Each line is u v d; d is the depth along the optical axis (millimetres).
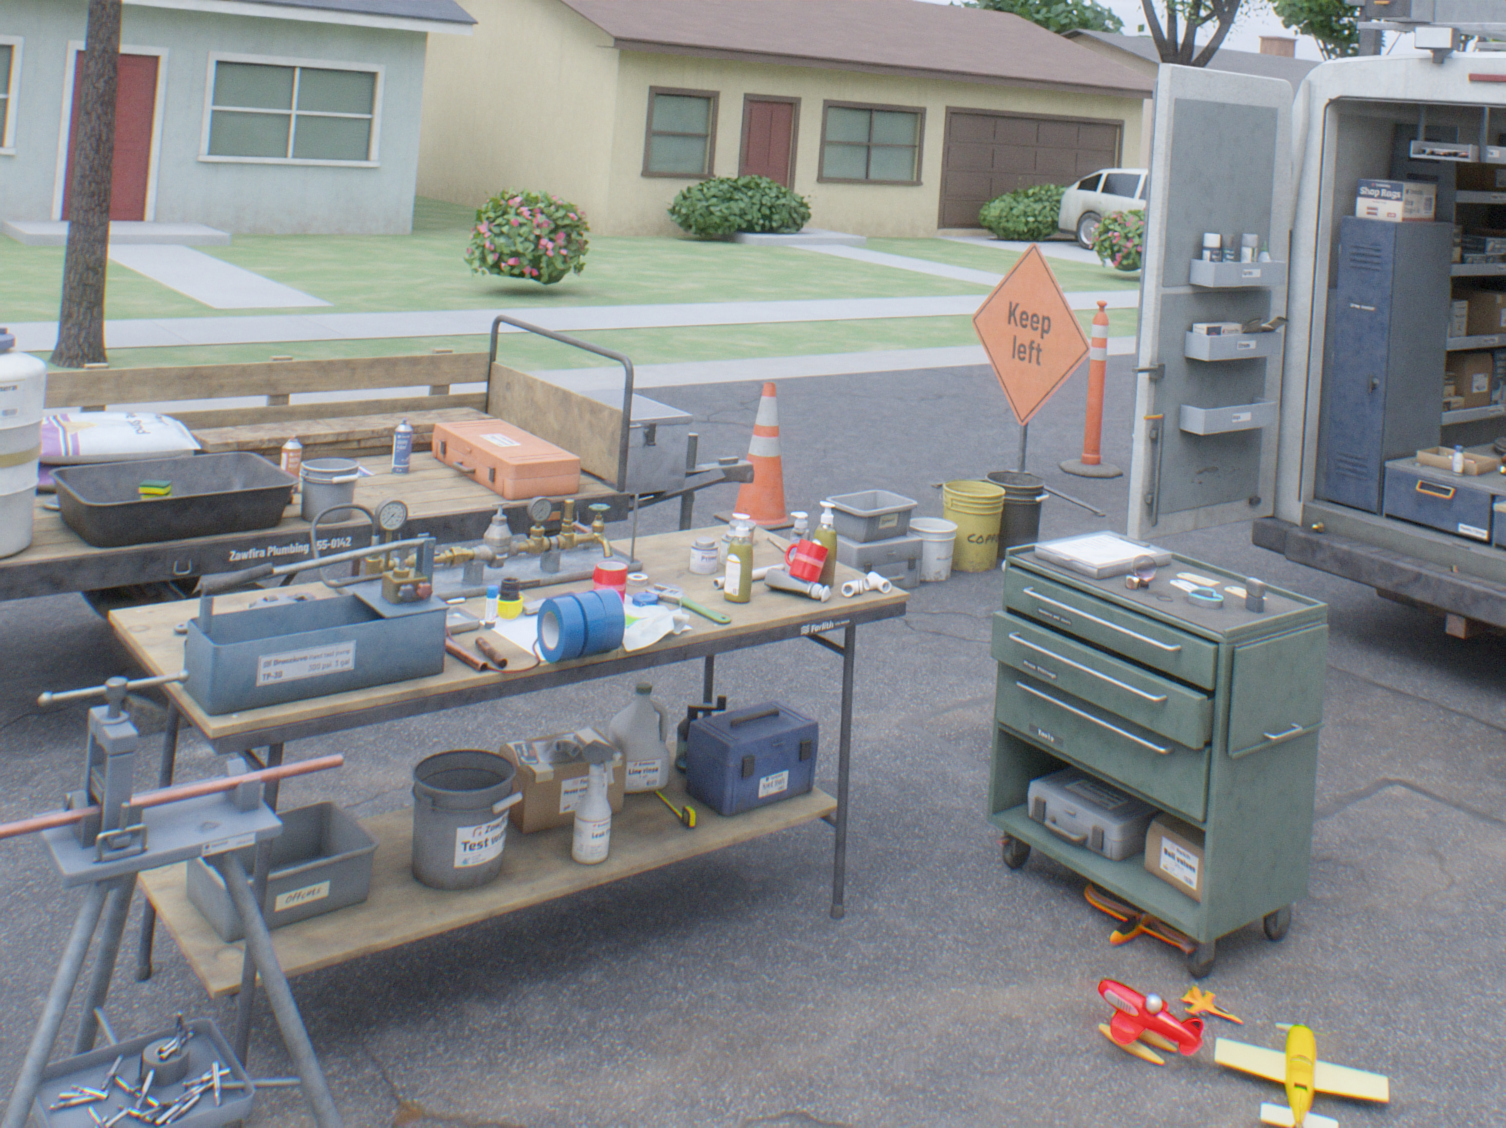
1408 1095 3465
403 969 3672
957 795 4855
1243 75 6533
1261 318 6365
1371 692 6039
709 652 3714
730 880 4217
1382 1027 3730
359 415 6397
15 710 4936
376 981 3614
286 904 3339
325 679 3161
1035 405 8607
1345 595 7319
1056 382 8479
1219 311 6452
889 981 3781
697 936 3921
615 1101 3248
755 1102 3280
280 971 2573
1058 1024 3650
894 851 4454
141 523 4796
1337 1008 3800
